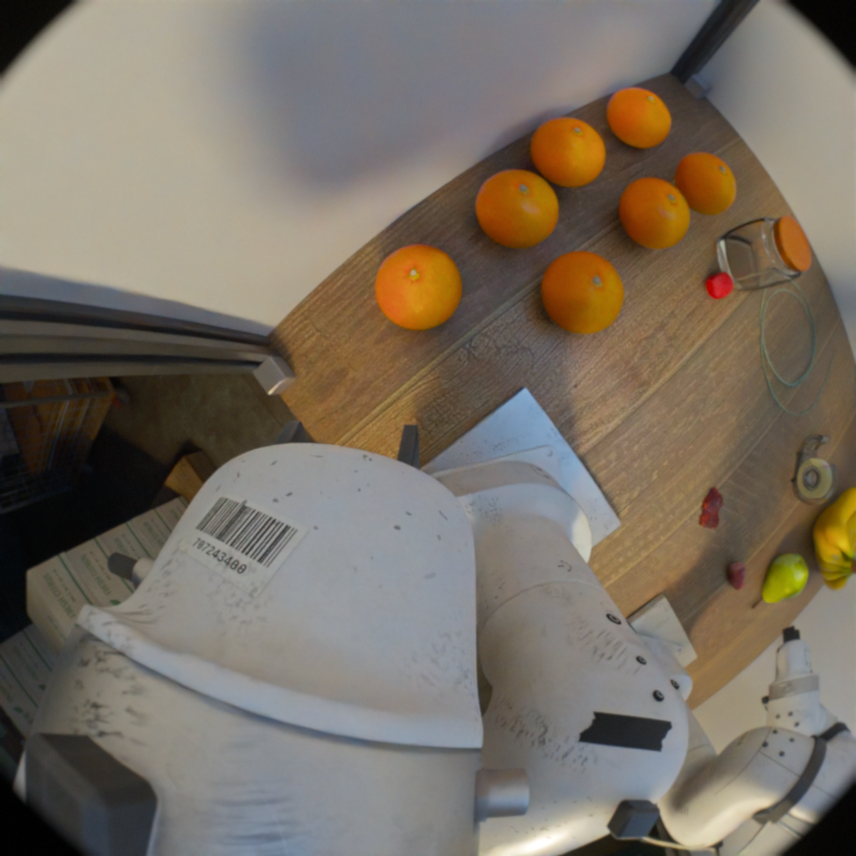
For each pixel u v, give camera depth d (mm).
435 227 305
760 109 178
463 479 289
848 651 190
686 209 221
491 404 326
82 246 90
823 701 172
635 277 298
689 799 120
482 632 155
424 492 68
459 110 193
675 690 77
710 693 370
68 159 53
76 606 444
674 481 324
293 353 332
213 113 90
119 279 126
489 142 262
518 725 85
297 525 52
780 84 121
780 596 284
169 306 179
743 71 151
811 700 141
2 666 268
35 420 751
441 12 94
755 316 288
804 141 154
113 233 101
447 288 254
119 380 1109
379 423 336
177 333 194
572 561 173
